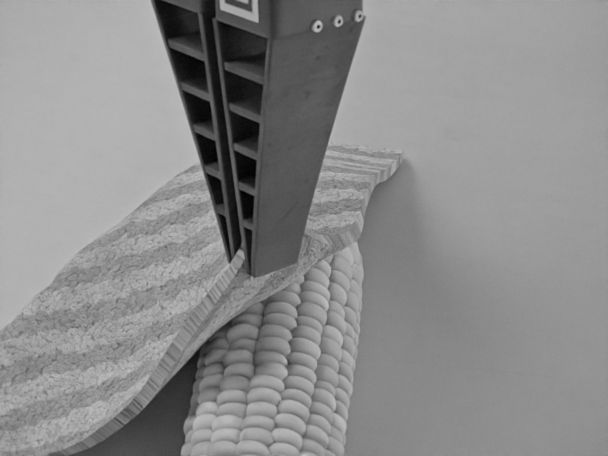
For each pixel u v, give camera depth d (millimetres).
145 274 476
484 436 464
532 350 483
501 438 463
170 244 480
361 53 576
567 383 474
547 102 552
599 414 466
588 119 545
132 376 453
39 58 587
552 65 564
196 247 472
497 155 537
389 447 464
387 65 571
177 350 425
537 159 535
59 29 597
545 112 549
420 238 516
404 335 490
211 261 463
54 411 460
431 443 464
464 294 499
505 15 583
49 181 546
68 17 601
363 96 561
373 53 575
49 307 479
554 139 540
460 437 464
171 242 480
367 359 486
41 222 533
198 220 481
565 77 560
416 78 565
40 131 562
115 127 560
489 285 501
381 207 526
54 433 455
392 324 494
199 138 409
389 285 504
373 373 482
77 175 546
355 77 568
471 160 537
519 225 516
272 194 396
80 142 557
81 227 530
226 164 403
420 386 477
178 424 475
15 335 476
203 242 472
